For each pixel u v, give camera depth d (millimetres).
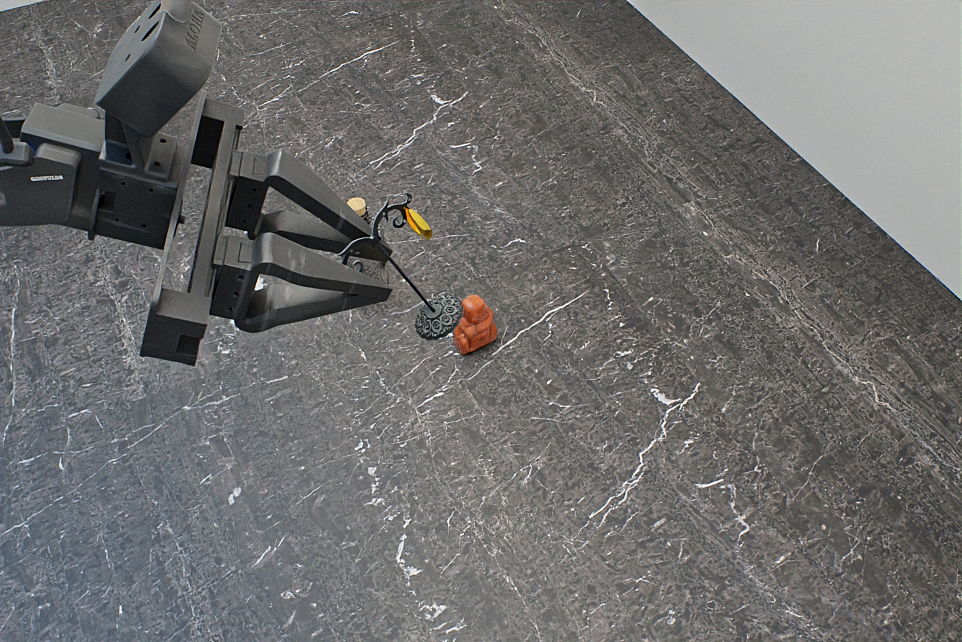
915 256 839
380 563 653
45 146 394
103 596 640
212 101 479
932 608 624
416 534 668
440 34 1099
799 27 876
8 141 370
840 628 616
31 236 882
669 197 901
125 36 384
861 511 673
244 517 679
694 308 806
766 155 941
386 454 713
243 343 789
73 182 395
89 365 776
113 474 705
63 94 1033
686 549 656
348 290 452
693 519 671
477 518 675
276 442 722
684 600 631
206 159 492
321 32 1107
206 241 419
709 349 775
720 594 633
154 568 654
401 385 756
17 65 1073
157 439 726
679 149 950
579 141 961
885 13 775
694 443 714
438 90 1025
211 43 368
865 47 808
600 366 766
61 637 622
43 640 620
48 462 713
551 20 1115
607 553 655
